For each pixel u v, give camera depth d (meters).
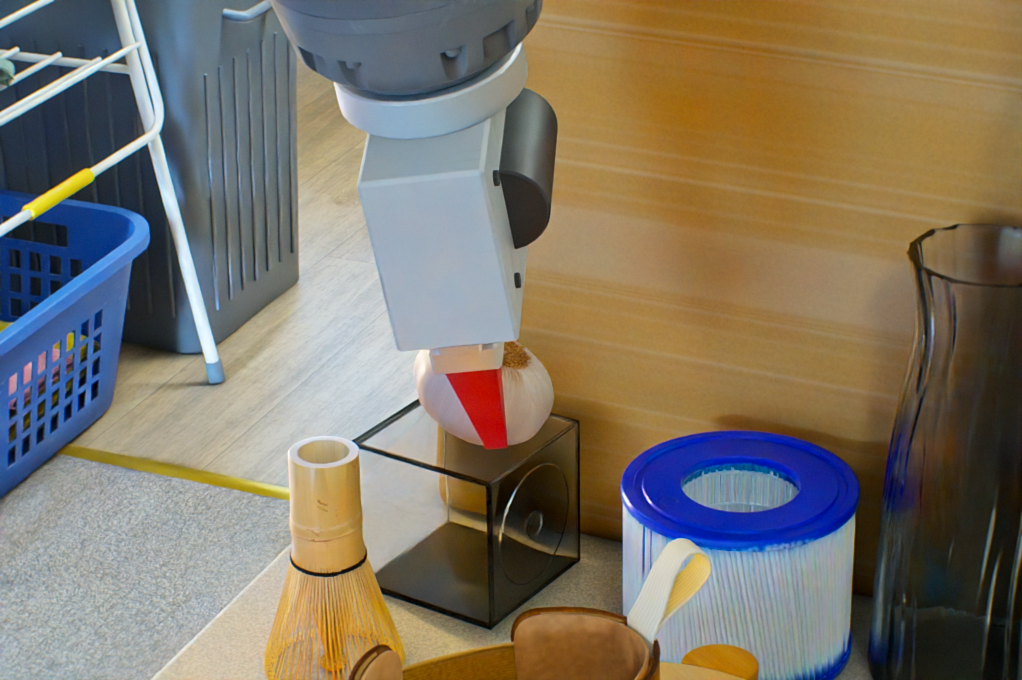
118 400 3.480
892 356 1.120
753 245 1.130
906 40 1.058
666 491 1.099
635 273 1.163
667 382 1.179
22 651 2.878
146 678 2.823
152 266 3.568
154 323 3.611
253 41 3.566
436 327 0.930
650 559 1.086
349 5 0.860
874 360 1.125
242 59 3.546
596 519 1.227
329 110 4.564
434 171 0.891
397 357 3.594
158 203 3.517
